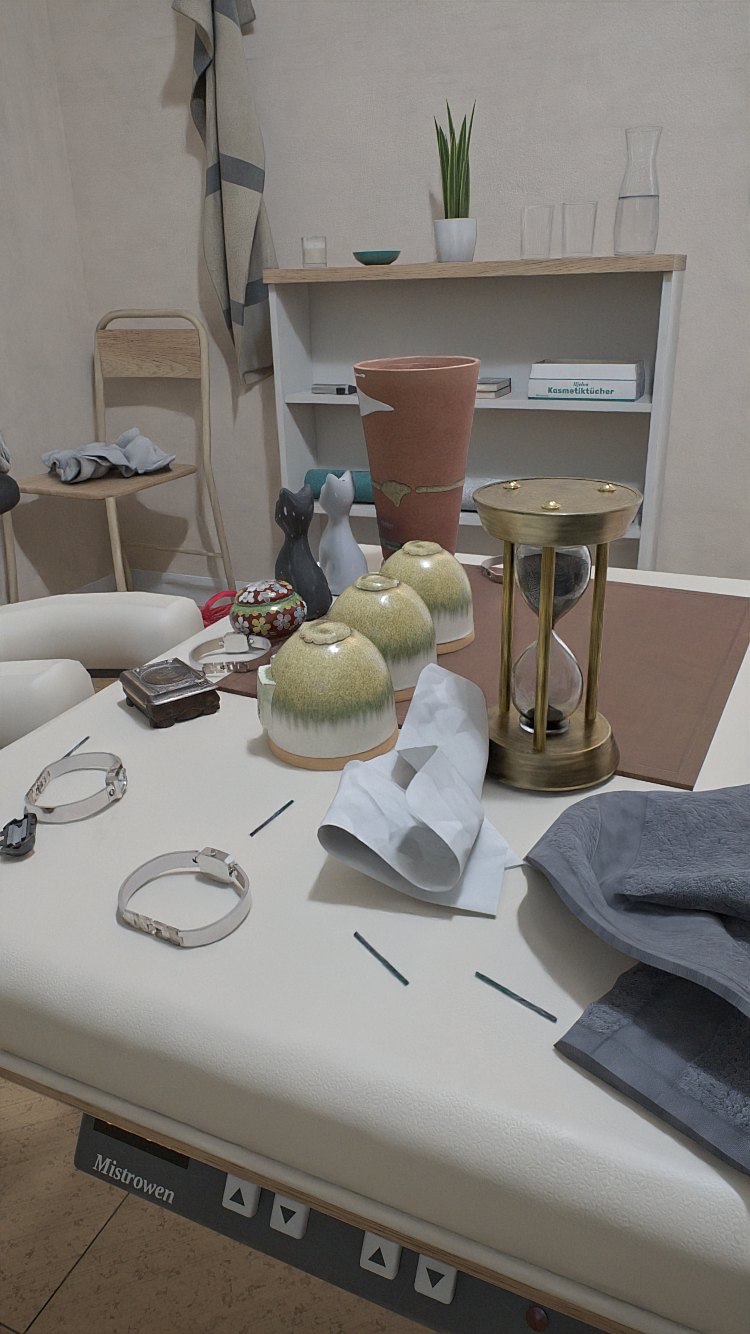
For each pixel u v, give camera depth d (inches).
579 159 74.47
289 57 80.96
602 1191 11.87
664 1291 11.81
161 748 22.90
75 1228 36.88
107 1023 15.03
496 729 21.25
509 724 21.46
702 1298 11.57
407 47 76.70
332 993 14.85
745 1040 13.07
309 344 89.47
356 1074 13.47
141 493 105.73
